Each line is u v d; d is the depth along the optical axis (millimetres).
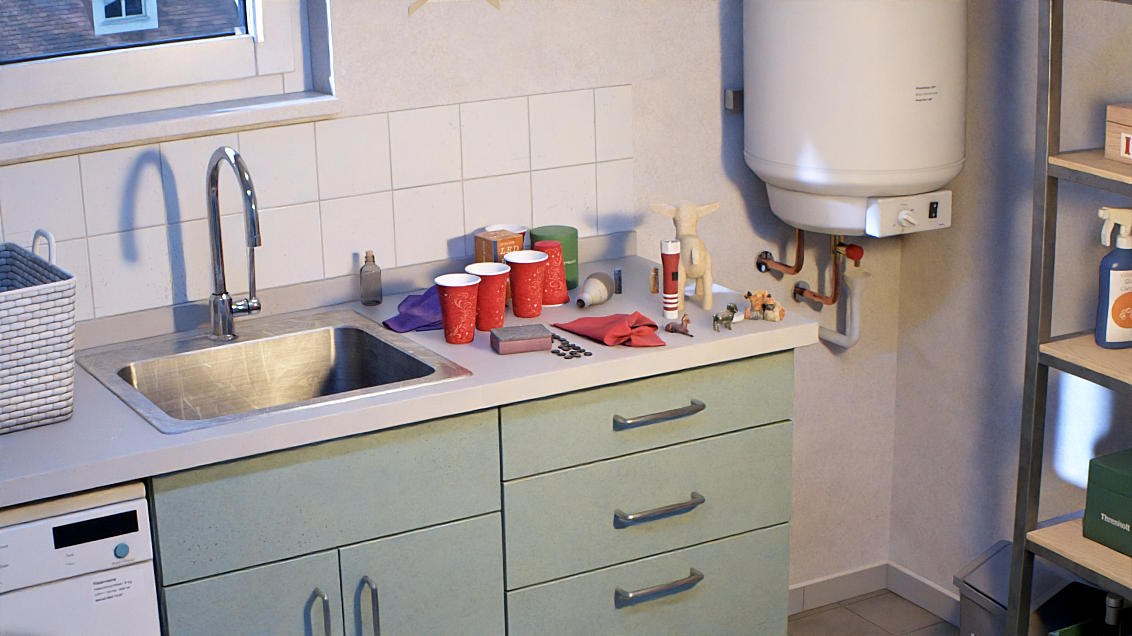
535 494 3167
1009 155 3704
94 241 3267
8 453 2806
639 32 3621
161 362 3236
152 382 3239
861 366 4160
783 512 3428
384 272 3533
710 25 3688
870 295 4104
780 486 3404
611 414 3182
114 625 2896
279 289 3448
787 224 3668
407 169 3491
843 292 4067
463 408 3000
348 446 2976
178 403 3272
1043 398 3252
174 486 2863
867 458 4259
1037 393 3241
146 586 2899
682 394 3235
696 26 3674
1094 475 3249
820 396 4134
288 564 2999
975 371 3961
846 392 4165
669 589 3366
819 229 3583
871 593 4390
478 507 3124
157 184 3283
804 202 3564
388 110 3442
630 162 3703
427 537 3099
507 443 3108
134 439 2835
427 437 3035
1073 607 3595
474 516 3135
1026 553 3363
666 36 3651
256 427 2858
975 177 3816
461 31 3452
